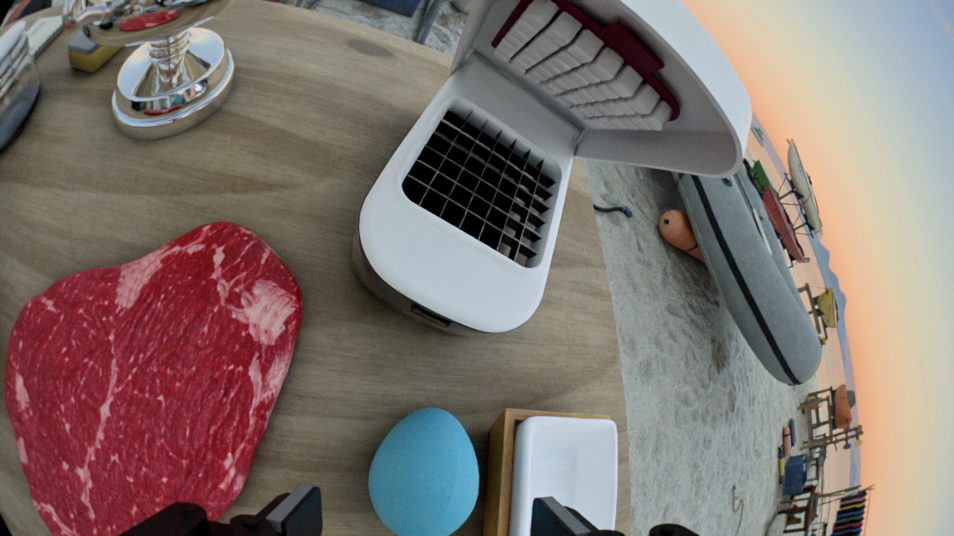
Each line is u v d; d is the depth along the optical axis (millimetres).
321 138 238
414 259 168
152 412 102
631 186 2246
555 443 214
